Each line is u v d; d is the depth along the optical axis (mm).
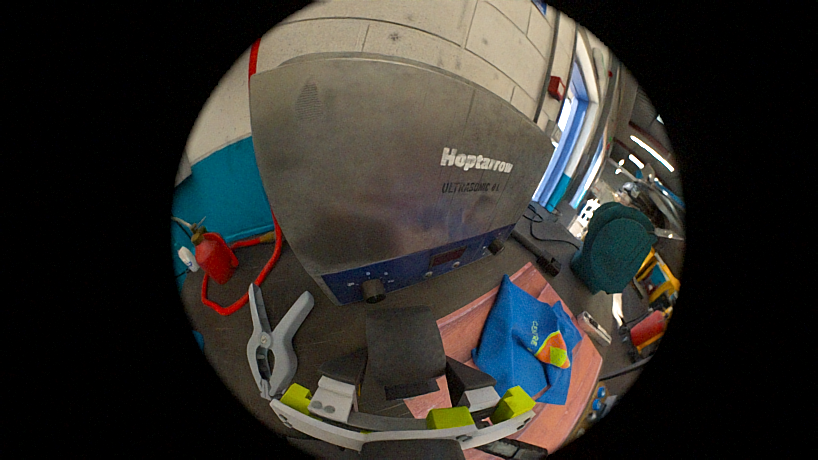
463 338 179
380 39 115
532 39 134
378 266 146
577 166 1093
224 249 98
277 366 64
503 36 140
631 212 126
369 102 55
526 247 348
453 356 157
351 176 79
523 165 149
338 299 153
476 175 127
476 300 232
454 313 209
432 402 102
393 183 96
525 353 156
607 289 185
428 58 179
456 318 203
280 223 68
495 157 121
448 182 118
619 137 1535
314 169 64
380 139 72
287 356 81
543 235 440
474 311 216
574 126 867
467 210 156
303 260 96
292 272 191
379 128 67
